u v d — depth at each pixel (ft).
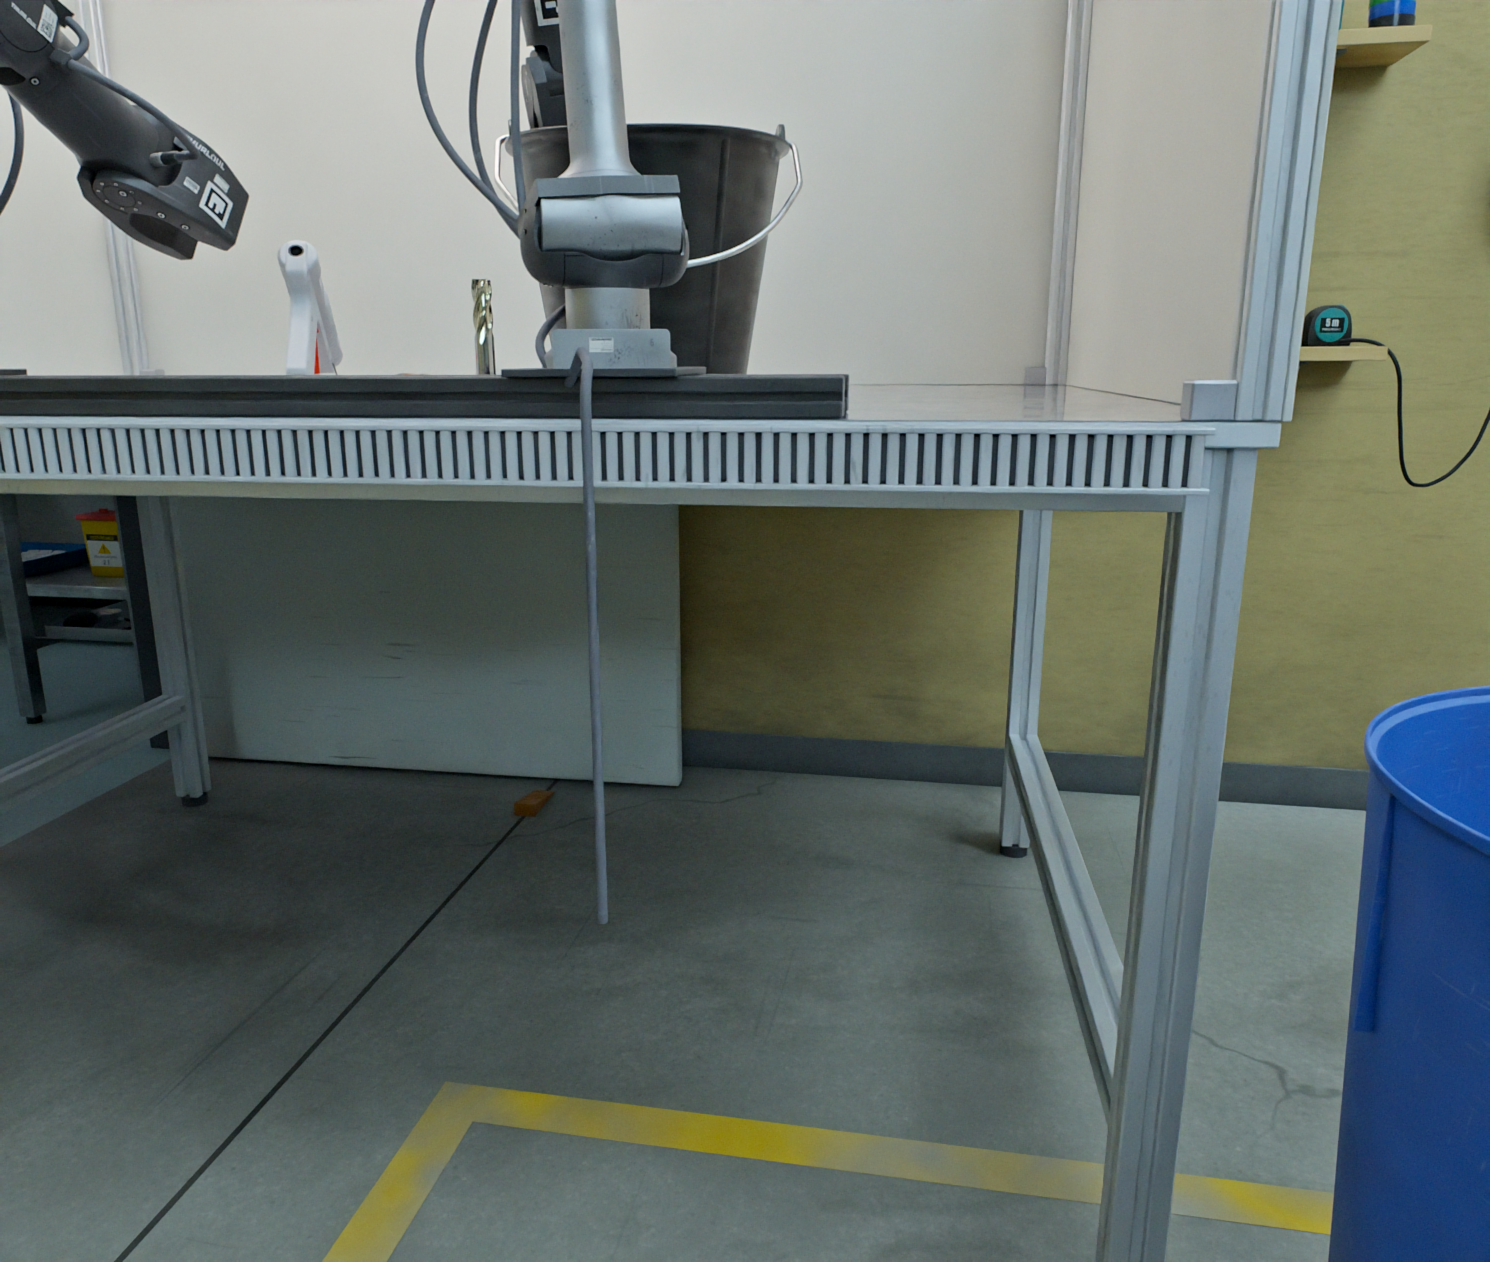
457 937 5.342
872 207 5.621
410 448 2.676
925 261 5.644
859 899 5.696
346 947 5.257
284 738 7.568
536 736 7.230
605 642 6.986
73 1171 3.813
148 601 7.677
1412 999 1.802
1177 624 2.624
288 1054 4.449
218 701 7.589
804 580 7.112
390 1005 4.783
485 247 5.972
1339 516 6.408
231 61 5.942
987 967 5.055
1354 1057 2.045
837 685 7.239
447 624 7.147
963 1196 3.677
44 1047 4.503
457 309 6.078
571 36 2.747
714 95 5.609
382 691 7.348
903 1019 4.662
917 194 5.573
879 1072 4.317
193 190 3.258
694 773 7.434
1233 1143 3.916
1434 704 2.281
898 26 5.403
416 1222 3.580
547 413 2.743
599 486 2.622
